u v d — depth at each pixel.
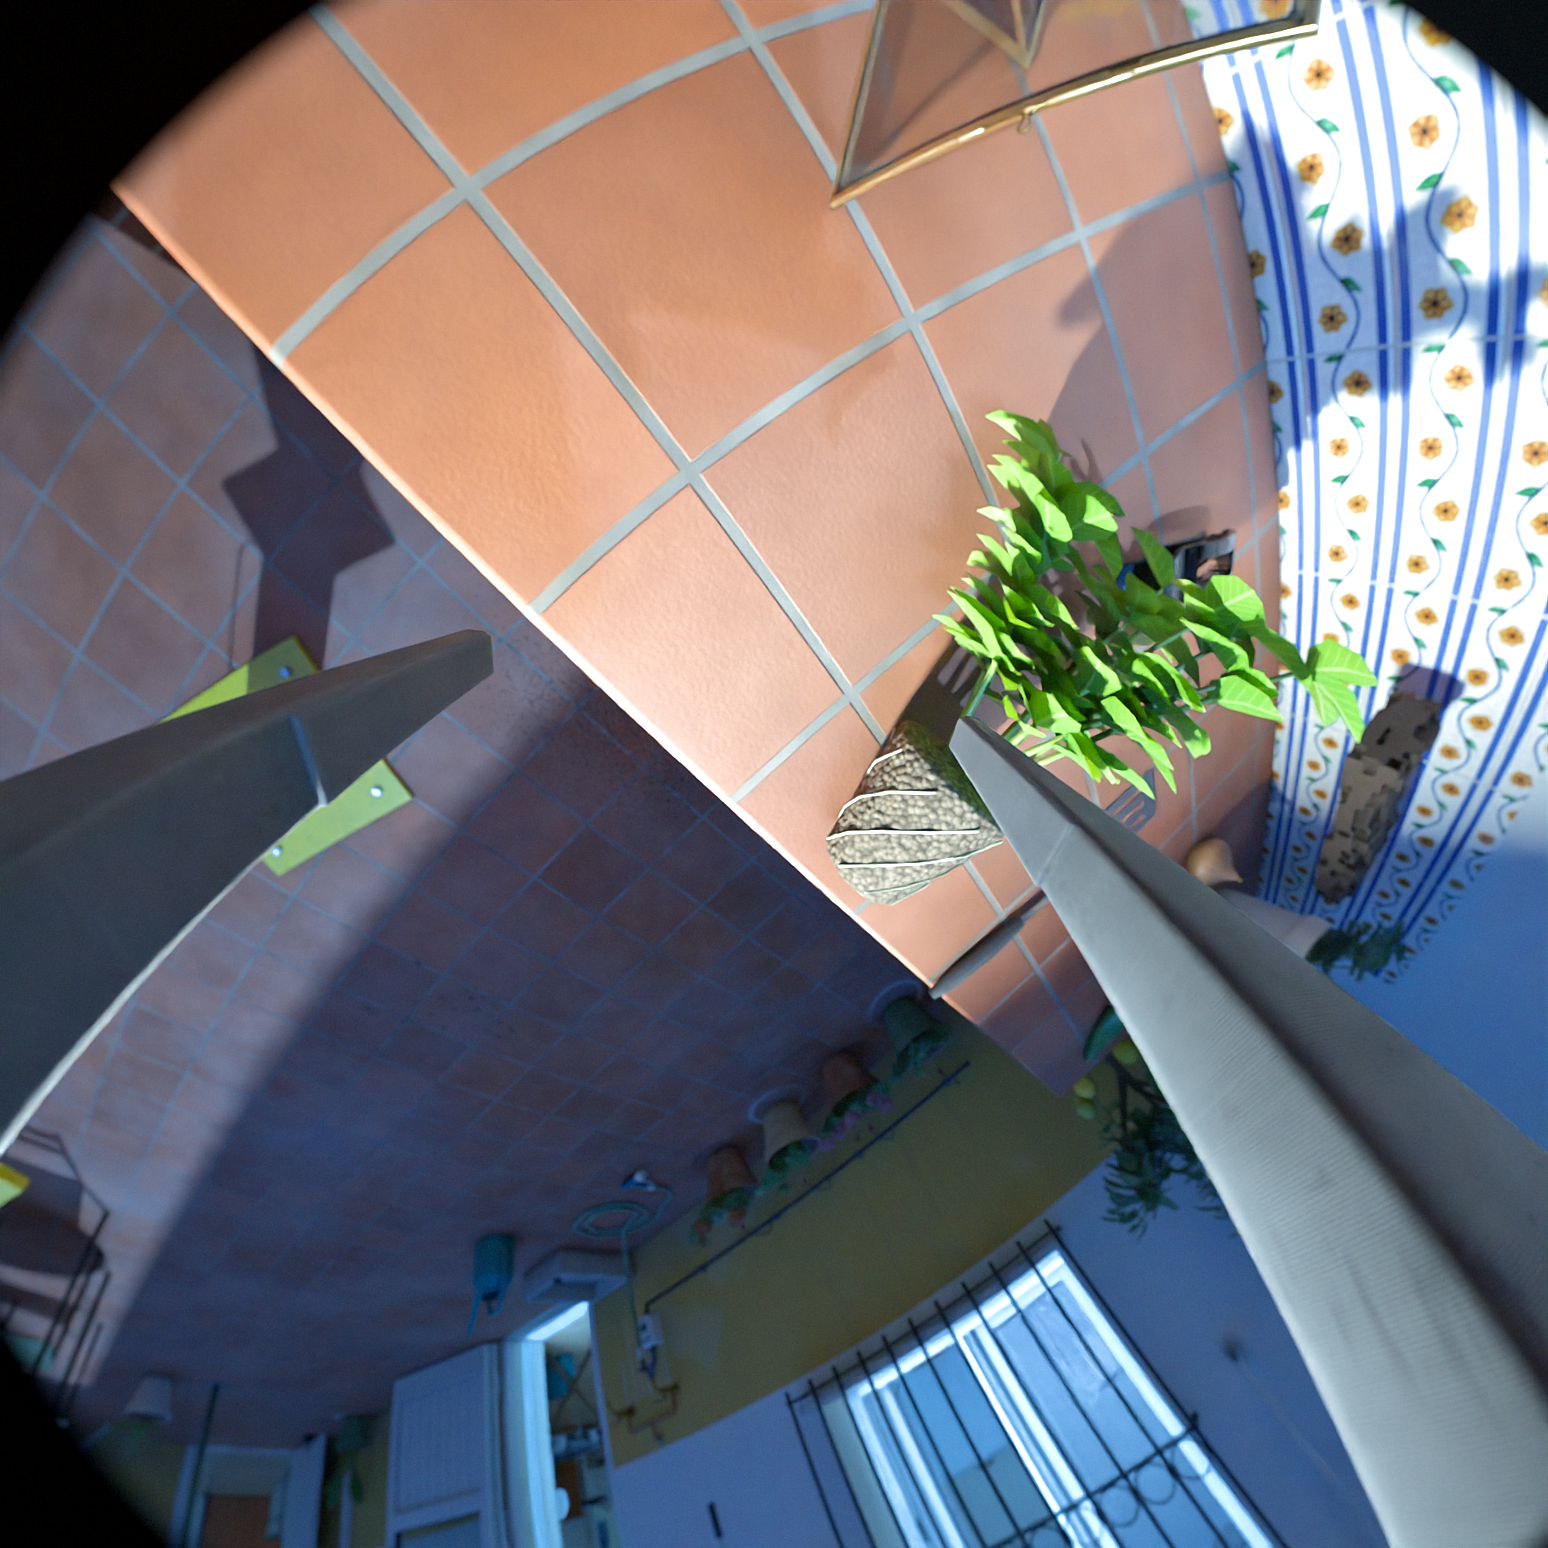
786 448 0.201
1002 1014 0.558
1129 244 0.203
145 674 0.534
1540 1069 0.436
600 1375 1.761
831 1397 1.302
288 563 0.600
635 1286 2.003
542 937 1.161
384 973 1.002
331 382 0.115
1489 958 0.448
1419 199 0.132
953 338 0.202
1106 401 0.251
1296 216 0.187
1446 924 0.489
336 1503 1.714
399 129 0.081
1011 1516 0.868
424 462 0.144
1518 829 0.342
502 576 0.177
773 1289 1.714
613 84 0.099
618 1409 1.617
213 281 0.078
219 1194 0.984
